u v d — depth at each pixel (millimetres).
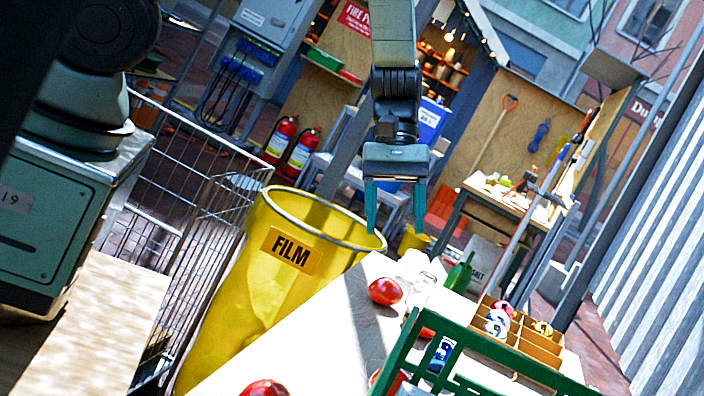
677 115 2212
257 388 694
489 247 4507
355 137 2094
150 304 957
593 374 4817
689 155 1830
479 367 1252
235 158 5146
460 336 844
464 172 5717
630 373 1375
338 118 5202
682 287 1369
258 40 5211
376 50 955
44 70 253
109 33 699
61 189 680
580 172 3968
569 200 3546
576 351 5169
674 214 1676
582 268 2214
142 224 3085
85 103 699
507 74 5697
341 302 1188
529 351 1425
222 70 5194
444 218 5684
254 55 5178
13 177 657
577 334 5710
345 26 5504
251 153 5463
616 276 1896
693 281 1283
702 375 1060
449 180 5707
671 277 1423
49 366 710
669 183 1880
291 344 935
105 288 927
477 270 4435
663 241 1670
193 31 4005
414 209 978
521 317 1619
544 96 5749
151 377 1934
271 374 829
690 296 1255
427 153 989
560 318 2218
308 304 1100
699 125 1964
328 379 899
